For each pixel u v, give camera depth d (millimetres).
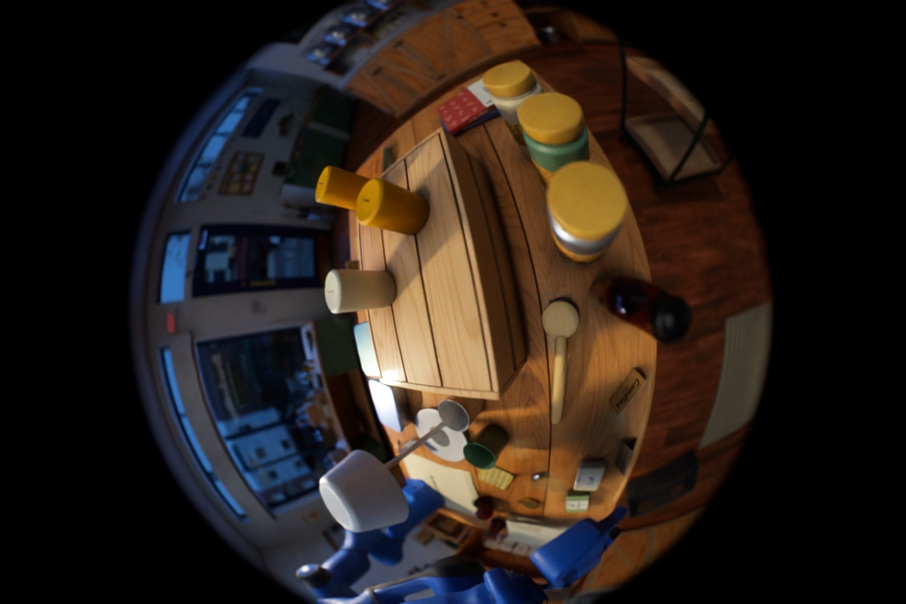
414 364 300
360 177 251
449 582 82
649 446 588
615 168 634
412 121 446
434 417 478
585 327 275
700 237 379
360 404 2302
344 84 752
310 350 1857
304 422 1629
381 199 186
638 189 585
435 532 1265
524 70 96
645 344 211
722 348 302
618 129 522
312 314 2228
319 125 1716
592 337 269
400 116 1452
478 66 849
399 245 294
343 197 244
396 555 272
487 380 227
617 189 92
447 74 921
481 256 234
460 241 230
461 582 81
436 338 267
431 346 274
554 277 299
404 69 787
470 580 84
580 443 278
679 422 472
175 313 556
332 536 1112
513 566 734
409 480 640
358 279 250
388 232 308
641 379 196
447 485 515
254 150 1221
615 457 228
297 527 923
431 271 261
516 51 589
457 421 384
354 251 662
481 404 383
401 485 1748
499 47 553
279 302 1854
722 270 289
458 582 81
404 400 547
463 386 249
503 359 242
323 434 1803
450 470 493
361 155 2012
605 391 255
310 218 2152
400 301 303
